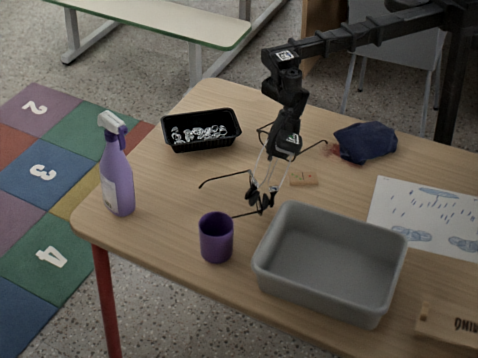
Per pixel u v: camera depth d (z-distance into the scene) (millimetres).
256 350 2031
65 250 2400
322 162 1730
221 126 1848
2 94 3281
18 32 3803
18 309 2182
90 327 2126
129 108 3146
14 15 3981
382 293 1365
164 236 1535
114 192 1555
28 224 2517
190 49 3082
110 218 1590
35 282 2278
